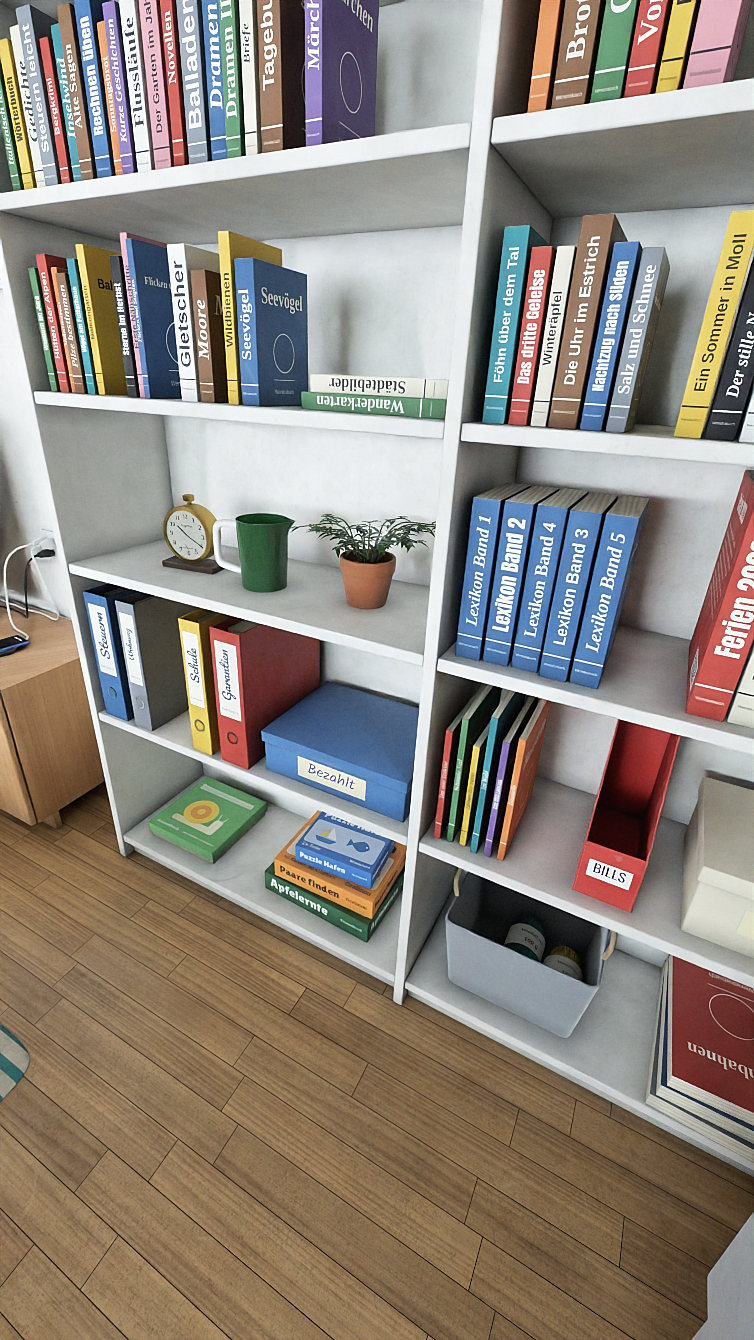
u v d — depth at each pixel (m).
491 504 0.779
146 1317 0.828
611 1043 1.126
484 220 0.645
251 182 0.765
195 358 0.920
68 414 1.156
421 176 0.714
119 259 0.919
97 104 0.835
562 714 1.163
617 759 1.100
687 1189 0.987
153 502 1.397
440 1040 1.195
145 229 1.044
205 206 0.884
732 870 0.831
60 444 1.156
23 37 0.846
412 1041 1.191
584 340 0.657
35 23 0.835
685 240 0.803
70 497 1.202
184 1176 0.975
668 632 1.008
